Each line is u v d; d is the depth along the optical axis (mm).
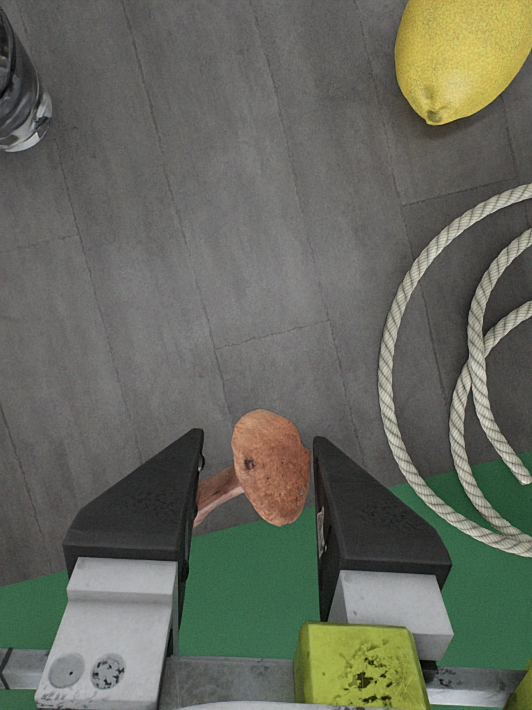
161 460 150
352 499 139
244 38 329
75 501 342
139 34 327
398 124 334
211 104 330
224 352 339
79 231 333
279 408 342
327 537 138
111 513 124
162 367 339
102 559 116
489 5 262
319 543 146
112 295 336
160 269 335
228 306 338
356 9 329
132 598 111
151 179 332
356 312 340
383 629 102
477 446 346
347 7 329
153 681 99
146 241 334
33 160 330
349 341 341
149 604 112
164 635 106
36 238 333
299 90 331
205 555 347
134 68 328
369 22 330
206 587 349
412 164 335
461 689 116
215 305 337
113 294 336
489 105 334
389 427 335
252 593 350
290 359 340
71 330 336
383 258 338
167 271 336
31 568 344
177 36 328
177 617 126
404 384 343
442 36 270
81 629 106
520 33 270
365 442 345
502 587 353
